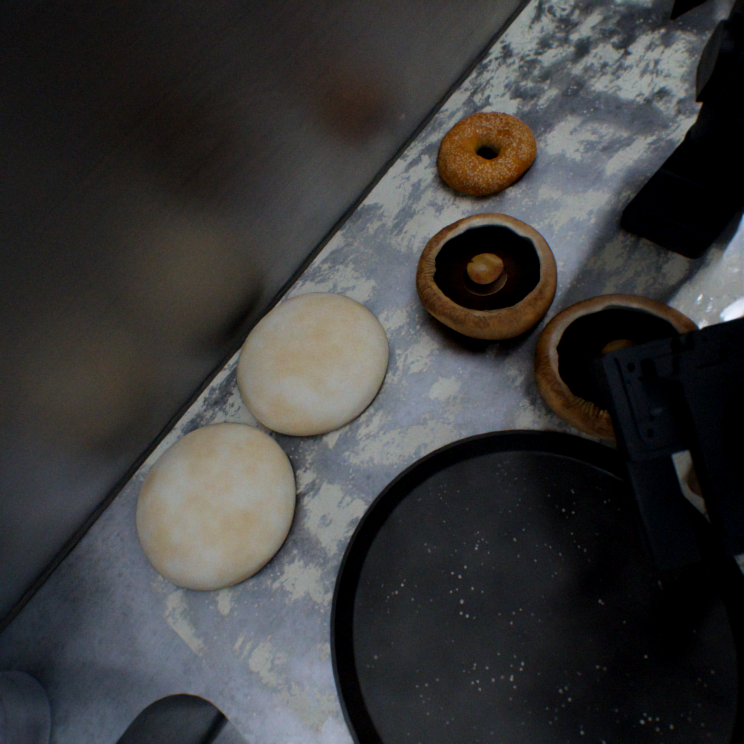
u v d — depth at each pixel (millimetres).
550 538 363
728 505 216
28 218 297
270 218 443
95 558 439
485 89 546
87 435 405
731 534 216
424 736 334
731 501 216
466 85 554
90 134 301
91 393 389
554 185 479
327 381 415
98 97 295
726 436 215
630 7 544
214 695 375
